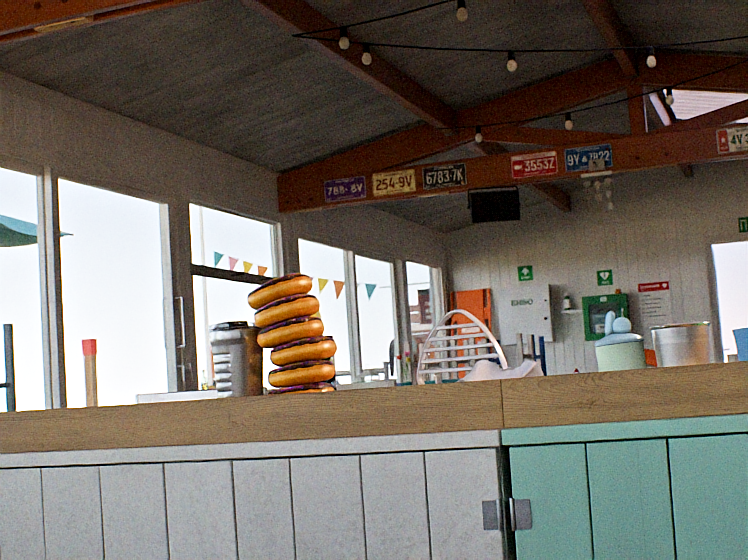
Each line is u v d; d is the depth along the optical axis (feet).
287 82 20.903
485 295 37.959
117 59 17.776
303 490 5.410
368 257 31.976
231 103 21.249
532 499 5.034
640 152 23.422
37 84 17.886
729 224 35.415
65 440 5.944
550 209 37.401
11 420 6.070
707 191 35.714
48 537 5.877
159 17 16.883
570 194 37.206
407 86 21.732
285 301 5.669
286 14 16.551
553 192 34.549
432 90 23.528
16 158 17.518
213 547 5.546
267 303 5.746
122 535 5.724
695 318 35.593
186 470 5.622
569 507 4.976
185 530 5.604
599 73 23.822
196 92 20.127
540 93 24.228
